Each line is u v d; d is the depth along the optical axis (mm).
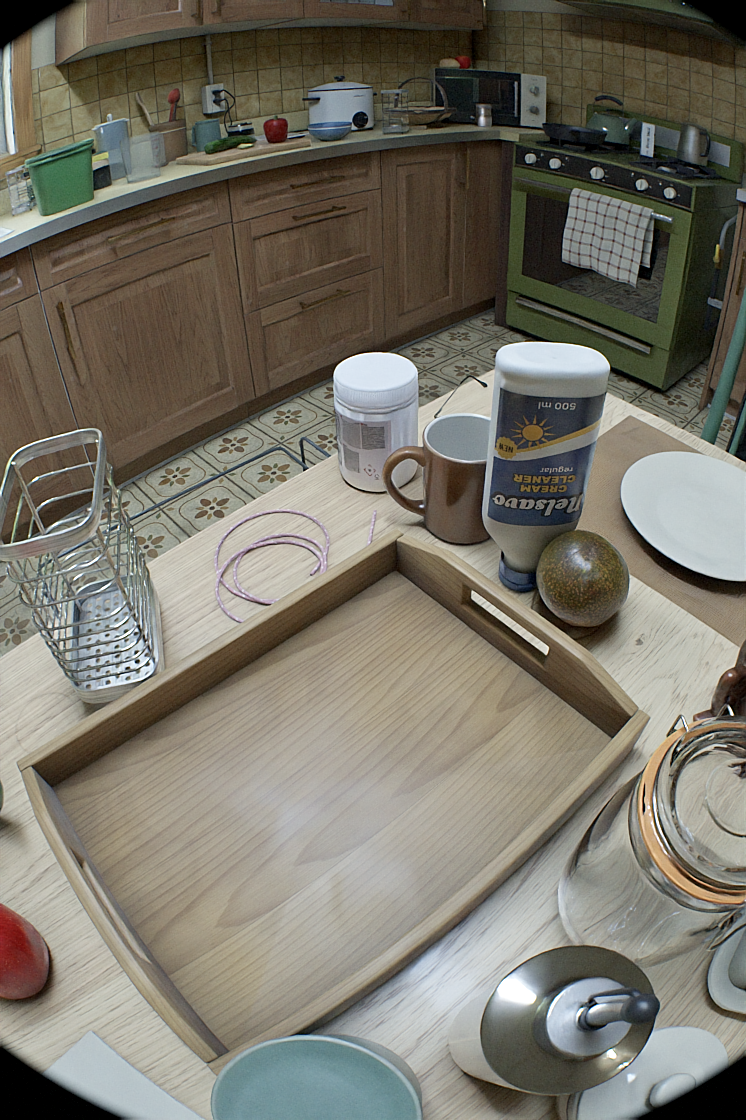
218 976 306
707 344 2400
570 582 451
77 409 1596
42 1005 275
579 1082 150
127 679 482
